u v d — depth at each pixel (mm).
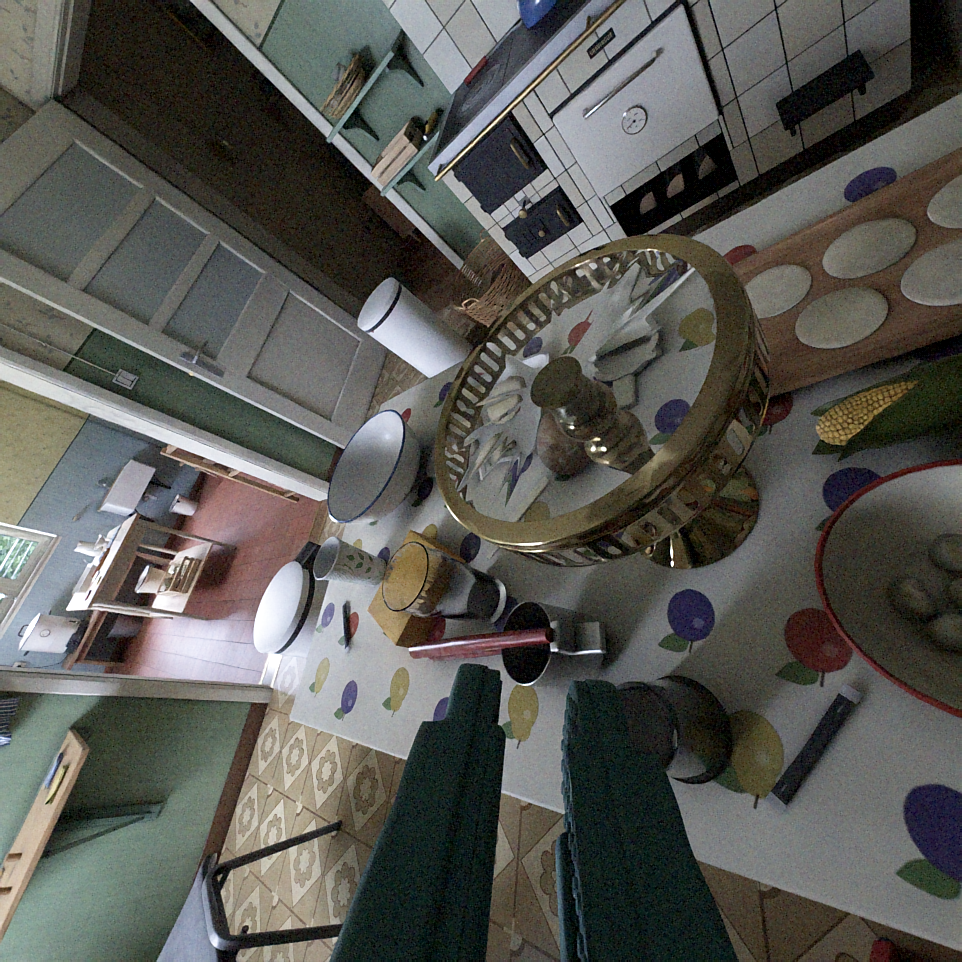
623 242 313
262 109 3160
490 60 1597
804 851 307
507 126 1401
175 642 3849
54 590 4726
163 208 2367
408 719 609
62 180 2060
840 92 1143
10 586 4578
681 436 216
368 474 958
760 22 1140
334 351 3020
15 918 1579
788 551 390
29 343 1943
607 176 1492
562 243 1772
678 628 424
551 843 1117
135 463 5067
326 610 882
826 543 328
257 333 2617
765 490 424
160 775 1959
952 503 317
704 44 1190
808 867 302
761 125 1340
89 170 2147
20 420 4814
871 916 276
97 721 1846
